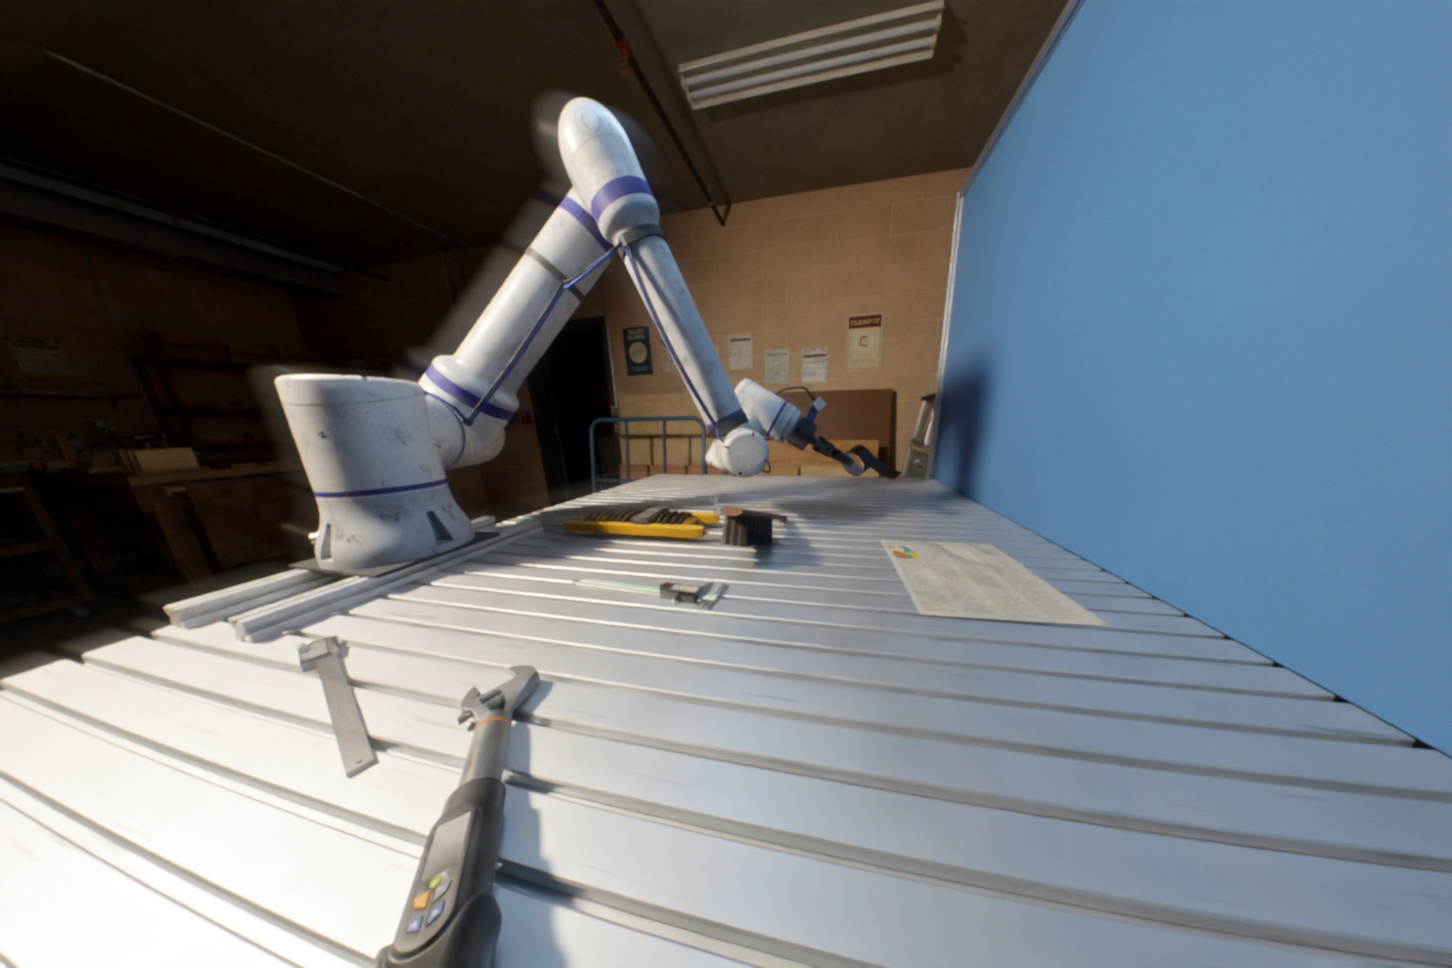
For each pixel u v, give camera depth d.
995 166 0.932
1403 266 0.250
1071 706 0.281
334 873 0.177
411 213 2.656
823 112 1.875
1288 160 0.320
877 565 0.568
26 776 0.220
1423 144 0.239
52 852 0.179
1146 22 0.473
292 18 1.331
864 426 2.771
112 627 1.765
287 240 2.944
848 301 2.670
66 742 0.247
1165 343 0.445
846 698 0.295
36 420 2.540
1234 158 0.366
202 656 0.352
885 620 0.410
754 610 0.438
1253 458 0.346
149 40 1.356
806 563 0.585
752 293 2.803
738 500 1.067
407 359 3.712
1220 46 0.378
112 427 2.834
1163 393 0.446
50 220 2.150
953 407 1.203
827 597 0.467
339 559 0.485
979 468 0.985
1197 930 0.159
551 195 2.512
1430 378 0.238
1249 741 0.243
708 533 0.757
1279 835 0.186
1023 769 0.230
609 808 0.221
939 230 2.428
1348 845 0.179
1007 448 0.836
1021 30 1.464
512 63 1.568
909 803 0.211
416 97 1.710
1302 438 0.309
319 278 3.472
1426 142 0.238
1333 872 0.168
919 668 0.329
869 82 1.705
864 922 0.160
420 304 3.507
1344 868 0.169
